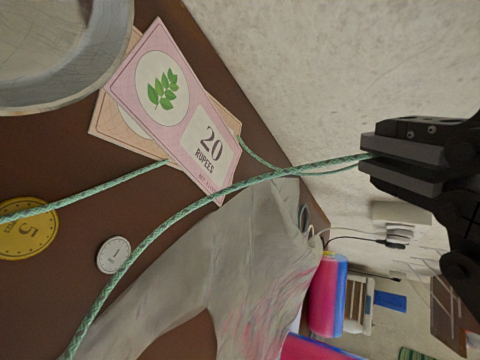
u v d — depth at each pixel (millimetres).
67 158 114
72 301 119
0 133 94
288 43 185
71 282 118
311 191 492
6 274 98
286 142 329
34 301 106
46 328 110
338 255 511
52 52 97
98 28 104
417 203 92
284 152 358
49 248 109
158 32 151
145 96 146
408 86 196
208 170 201
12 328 100
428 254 825
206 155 198
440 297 1198
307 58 194
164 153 162
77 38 102
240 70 223
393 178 96
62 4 100
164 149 160
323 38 174
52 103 81
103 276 132
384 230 504
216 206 217
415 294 1935
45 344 111
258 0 160
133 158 143
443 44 160
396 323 1926
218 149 211
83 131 119
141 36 142
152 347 164
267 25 175
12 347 101
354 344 1999
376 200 455
